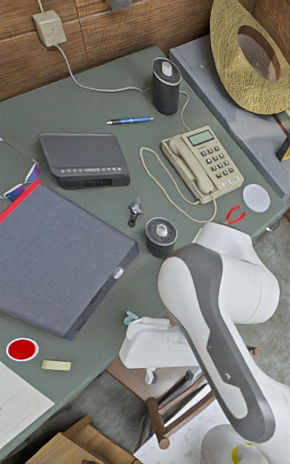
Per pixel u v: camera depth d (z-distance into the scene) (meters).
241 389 0.288
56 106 0.751
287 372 1.817
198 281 0.300
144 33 0.868
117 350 0.757
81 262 0.656
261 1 1.091
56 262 0.634
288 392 0.311
